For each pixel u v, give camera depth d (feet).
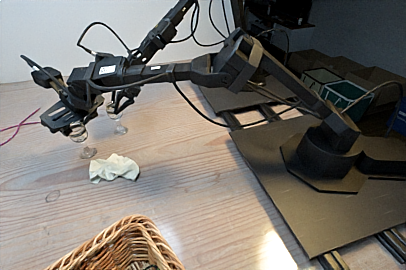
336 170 1.642
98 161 1.996
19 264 1.394
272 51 11.161
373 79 7.429
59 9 2.939
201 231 1.534
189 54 3.890
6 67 3.171
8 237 1.525
